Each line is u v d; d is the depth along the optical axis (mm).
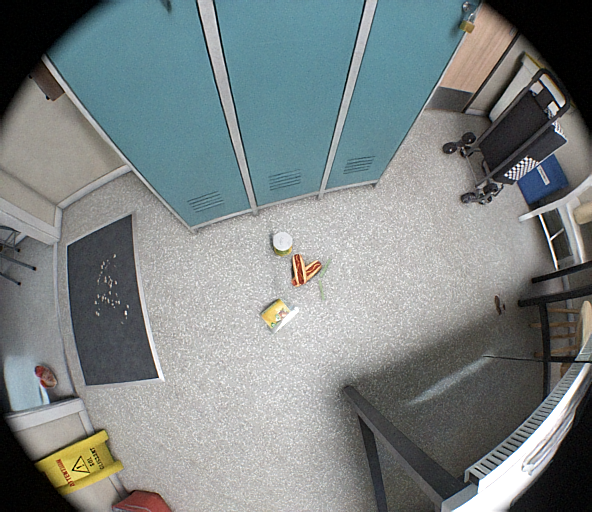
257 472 878
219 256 1089
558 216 1008
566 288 1071
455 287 1085
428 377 991
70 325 985
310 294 1064
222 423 932
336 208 1149
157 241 1097
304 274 1011
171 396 948
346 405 965
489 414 930
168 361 983
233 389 970
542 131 529
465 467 853
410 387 982
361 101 563
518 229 1178
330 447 918
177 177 671
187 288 1056
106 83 275
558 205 802
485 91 1093
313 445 920
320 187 1033
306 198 1156
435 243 1129
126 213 1125
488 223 1171
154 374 961
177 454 878
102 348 969
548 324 826
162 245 1093
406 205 1166
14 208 655
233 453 899
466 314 1057
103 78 260
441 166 1235
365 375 995
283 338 1024
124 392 933
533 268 1124
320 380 989
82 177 1015
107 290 1033
